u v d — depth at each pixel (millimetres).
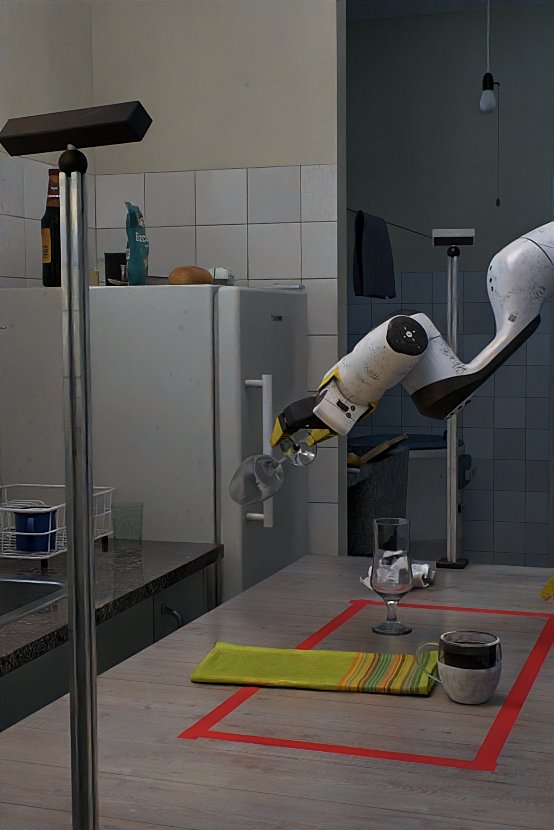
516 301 1979
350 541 4222
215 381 2731
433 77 5865
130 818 1331
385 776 1448
